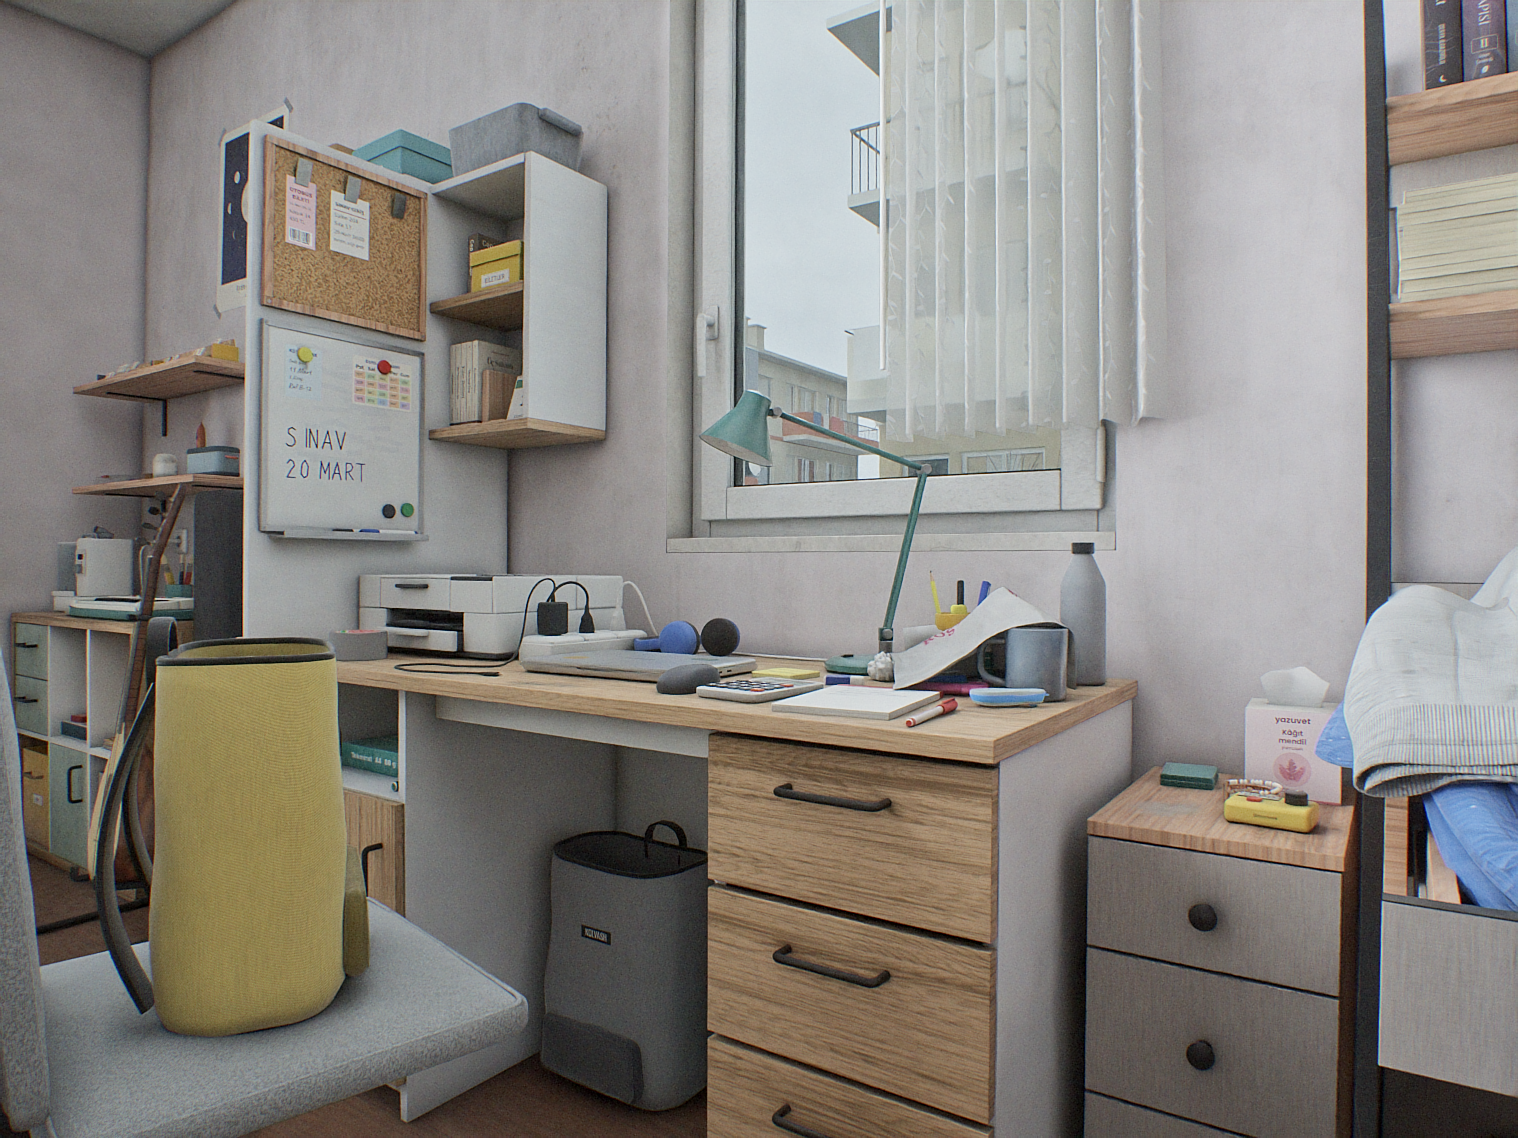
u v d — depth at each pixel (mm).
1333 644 1329
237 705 912
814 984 1092
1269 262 1376
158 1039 887
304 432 1839
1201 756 1426
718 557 1937
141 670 2377
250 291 1761
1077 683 1386
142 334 3398
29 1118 728
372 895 1572
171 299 3285
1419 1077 1238
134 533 3380
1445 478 1256
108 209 3299
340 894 978
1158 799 1237
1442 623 843
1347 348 1320
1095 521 1599
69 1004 964
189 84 3232
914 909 1022
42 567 3143
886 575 1724
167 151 3318
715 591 1941
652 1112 1591
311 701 952
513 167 1949
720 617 1933
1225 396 1409
